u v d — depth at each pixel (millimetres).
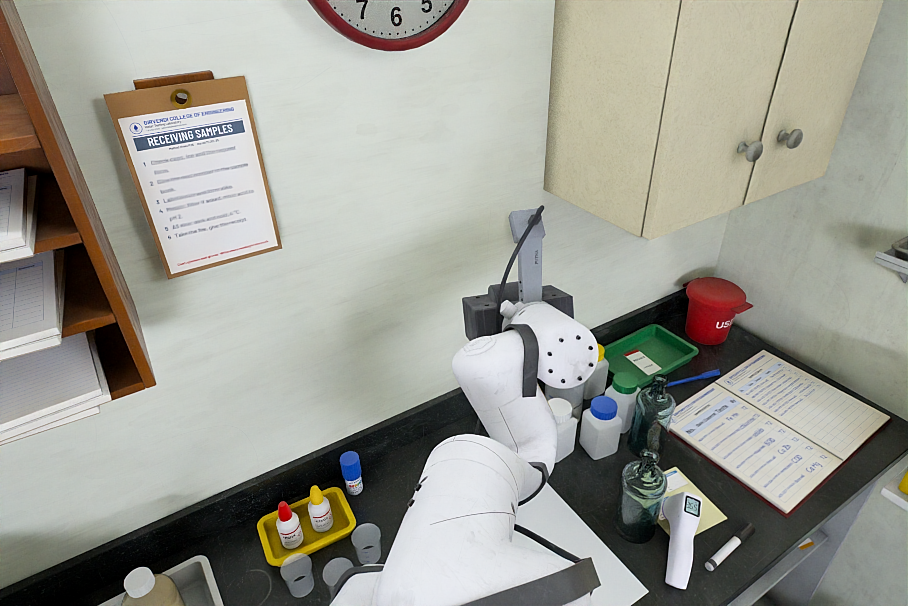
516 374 591
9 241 495
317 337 994
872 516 1444
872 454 1174
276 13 731
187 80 701
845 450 1170
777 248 1439
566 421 1136
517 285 759
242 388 960
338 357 1039
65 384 606
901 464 1341
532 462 552
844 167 1248
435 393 1225
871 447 1190
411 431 1211
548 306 678
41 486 851
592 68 916
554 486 1125
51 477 852
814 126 1037
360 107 847
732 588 946
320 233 906
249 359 942
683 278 1551
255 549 1025
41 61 629
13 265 651
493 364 583
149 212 736
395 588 368
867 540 1476
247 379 957
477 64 918
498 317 687
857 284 1301
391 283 1027
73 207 534
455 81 911
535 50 965
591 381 1295
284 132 804
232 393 954
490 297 773
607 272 1356
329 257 935
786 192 1375
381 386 1130
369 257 976
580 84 949
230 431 987
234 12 706
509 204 1092
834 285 1346
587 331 604
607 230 1285
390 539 1035
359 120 855
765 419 1247
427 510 412
